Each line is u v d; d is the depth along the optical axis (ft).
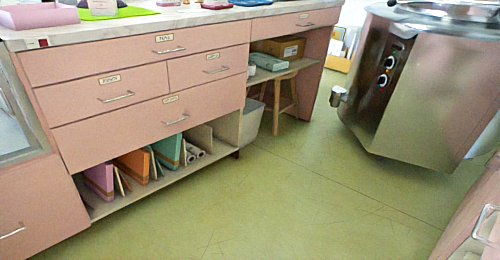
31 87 2.656
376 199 4.978
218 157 5.278
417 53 4.129
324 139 6.512
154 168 4.484
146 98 3.507
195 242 4.081
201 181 5.156
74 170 3.314
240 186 5.097
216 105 4.441
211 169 5.448
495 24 4.152
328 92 8.728
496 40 3.778
